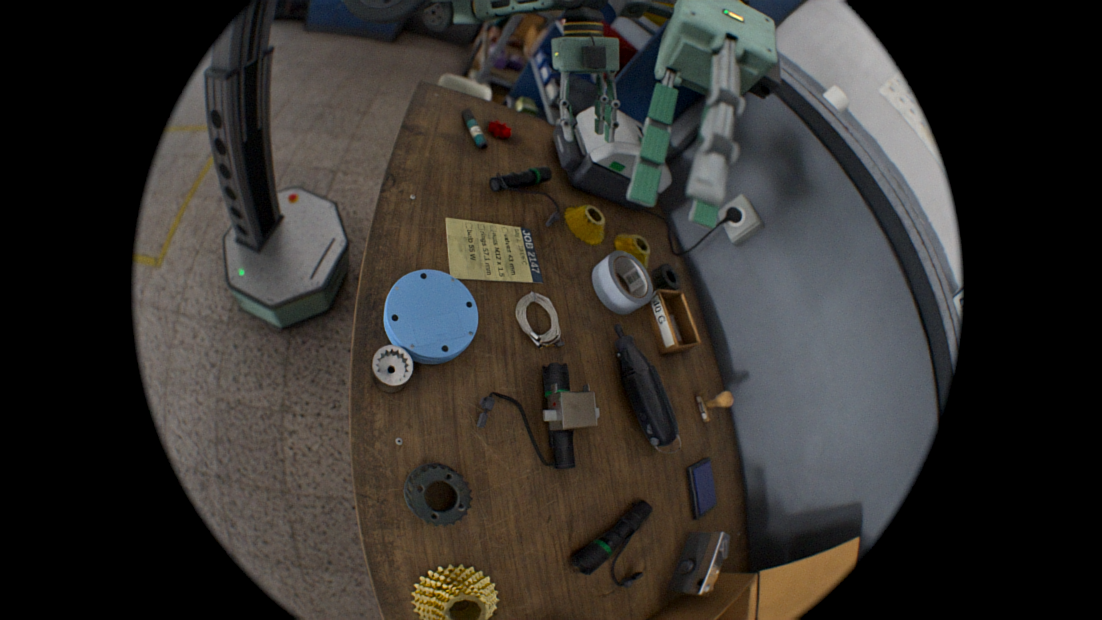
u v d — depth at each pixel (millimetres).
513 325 431
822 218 481
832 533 298
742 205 623
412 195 437
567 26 356
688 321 610
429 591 201
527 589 253
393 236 392
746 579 287
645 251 653
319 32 1698
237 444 601
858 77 331
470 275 429
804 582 219
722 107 147
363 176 1388
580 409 350
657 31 588
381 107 1676
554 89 1057
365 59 1829
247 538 430
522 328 432
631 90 752
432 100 576
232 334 751
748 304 635
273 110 1191
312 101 1385
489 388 369
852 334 405
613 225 685
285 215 840
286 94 1284
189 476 380
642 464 427
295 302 781
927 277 189
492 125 607
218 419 588
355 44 1863
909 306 293
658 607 296
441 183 481
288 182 1125
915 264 229
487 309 421
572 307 504
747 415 585
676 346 537
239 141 427
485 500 296
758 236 625
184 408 493
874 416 322
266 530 505
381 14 175
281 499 612
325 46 1660
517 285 467
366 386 292
